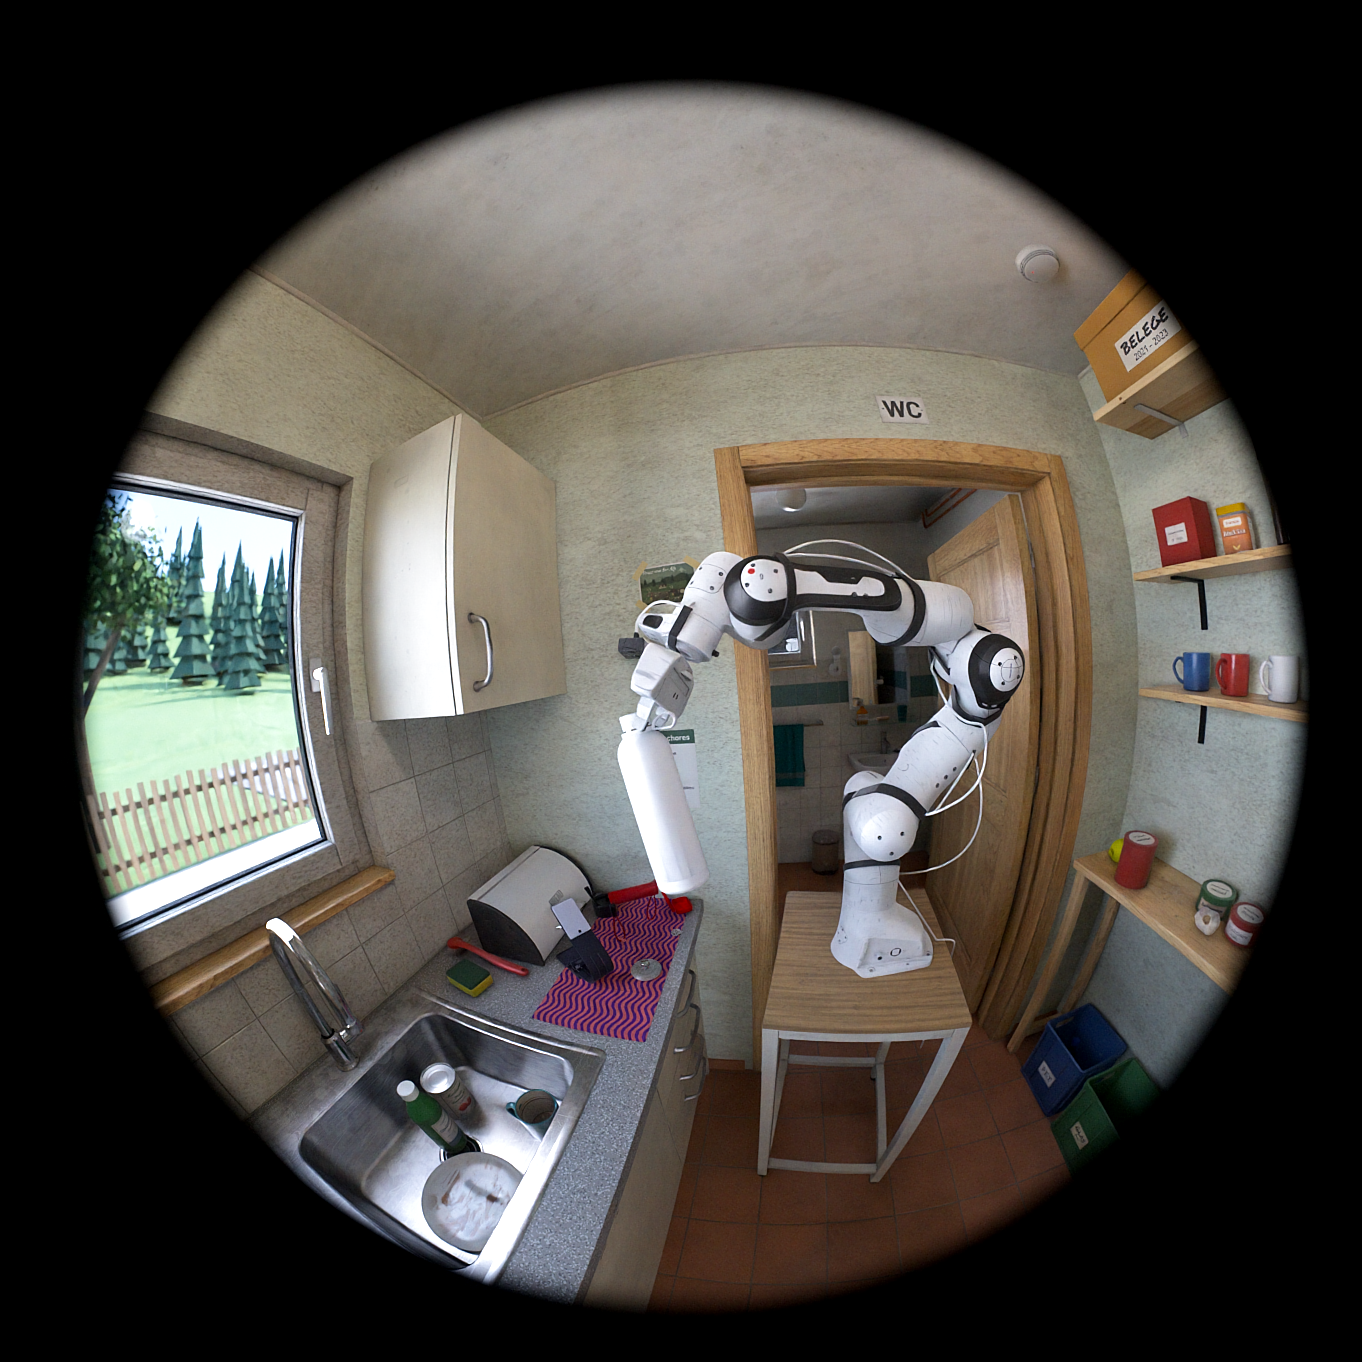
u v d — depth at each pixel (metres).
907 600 0.504
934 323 0.607
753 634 0.551
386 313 0.432
